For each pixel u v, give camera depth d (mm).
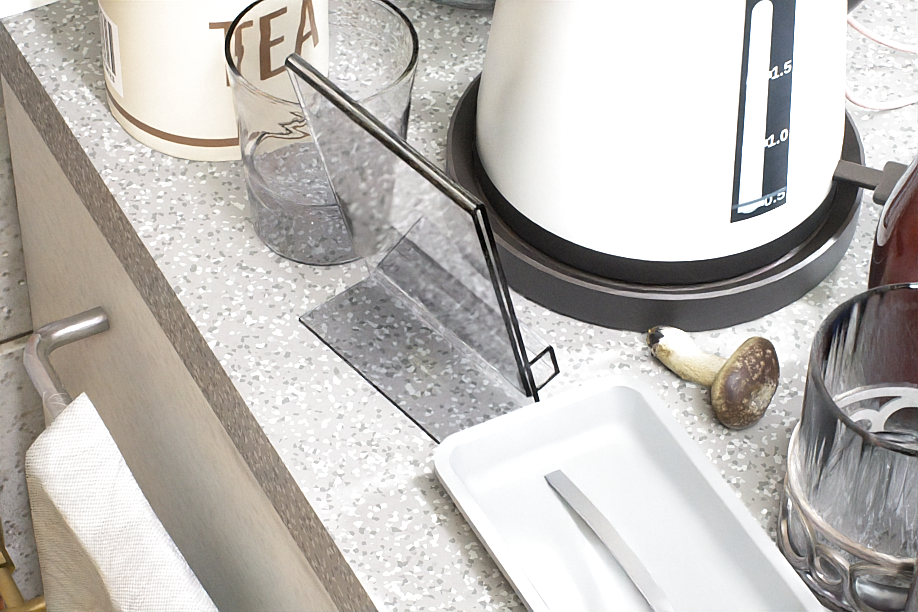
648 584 1022
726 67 1056
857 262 1166
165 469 1265
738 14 1041
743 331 1136
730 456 1087
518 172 1124
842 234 1148
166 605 1140
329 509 1063
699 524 1054
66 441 1204
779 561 1019
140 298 1200
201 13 1136
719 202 1099
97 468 1188
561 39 1065
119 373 1284
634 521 1059
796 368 1122
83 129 1212
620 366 1120
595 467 1078
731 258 1122
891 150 1215
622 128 1077
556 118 1090
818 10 1066
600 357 1123
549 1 1059
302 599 1123
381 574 1042
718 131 1075
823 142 1119
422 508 1065
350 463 1080
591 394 1076
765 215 1114
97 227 1228
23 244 1381
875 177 1144
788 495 1032
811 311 1145
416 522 1060
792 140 1097
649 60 1053
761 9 1042
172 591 1139
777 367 1091
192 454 1209
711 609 1030
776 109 1079
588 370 1118
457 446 1055
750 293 1124
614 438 1087
